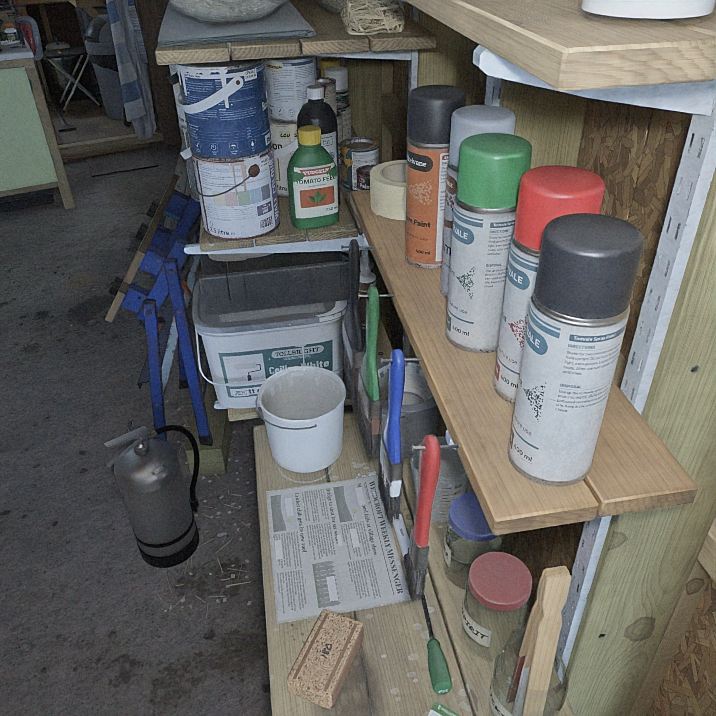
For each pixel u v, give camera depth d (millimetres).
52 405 2695
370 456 863
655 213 875
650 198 882
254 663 1778
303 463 1133
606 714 934
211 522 2179
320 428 1091
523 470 519
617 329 435
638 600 773
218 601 1933
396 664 863
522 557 1548
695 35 320
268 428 1123
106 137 5319
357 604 935
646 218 896
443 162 730
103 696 1713
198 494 2281
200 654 1802
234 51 989
